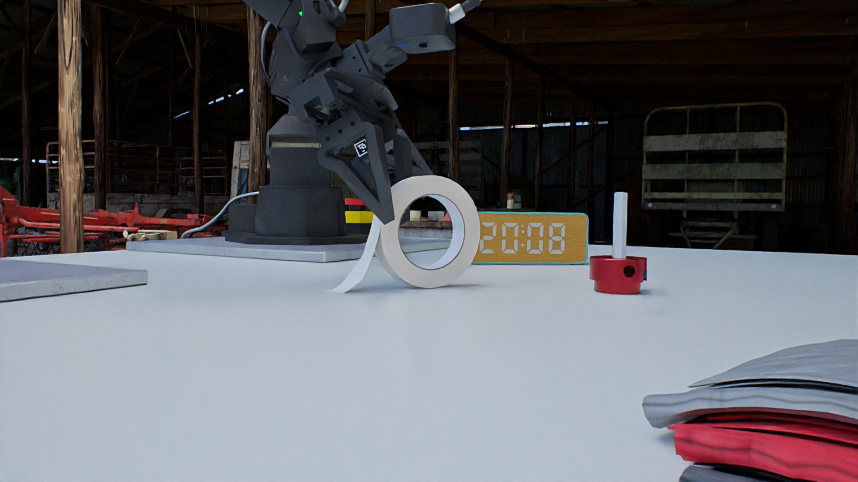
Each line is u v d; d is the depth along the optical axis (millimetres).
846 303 518
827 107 14595
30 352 320
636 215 16335
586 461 192
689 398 201
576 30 9941
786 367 210
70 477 177
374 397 252
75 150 4199
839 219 11672
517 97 17042
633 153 16743
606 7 9059
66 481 175
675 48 10241
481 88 16558
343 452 196
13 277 513
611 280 548
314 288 564
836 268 814
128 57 18437
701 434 174
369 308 462
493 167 18601
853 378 190
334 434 211
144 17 9978
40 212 6395
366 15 7041
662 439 211
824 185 14906
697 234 12502
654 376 288
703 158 16003
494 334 375
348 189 9987
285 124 1013
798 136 15101
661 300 519
